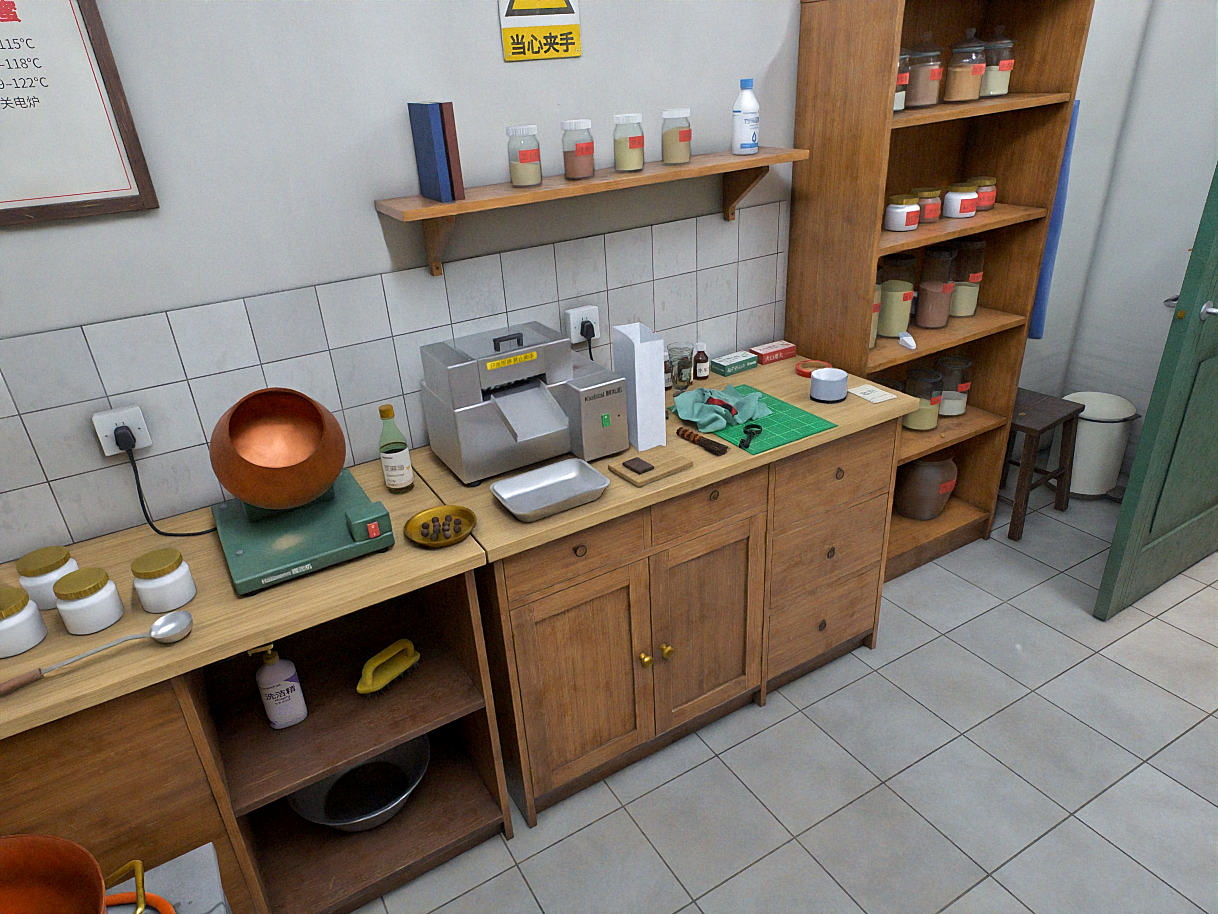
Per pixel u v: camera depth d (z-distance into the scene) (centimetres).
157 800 148.3
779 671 232.1
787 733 224.5
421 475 192.4
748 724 228.3
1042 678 237.9
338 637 202.5
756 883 185.6
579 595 182.2
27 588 150.0
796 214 238.6
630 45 197.1
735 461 188.5
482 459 183.1
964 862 187.5
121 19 147.3
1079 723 222.2
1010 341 271.7
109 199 153.8
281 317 178.3
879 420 208.7
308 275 178.6
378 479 191.8
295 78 164.0
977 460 295.9
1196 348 221.8
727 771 214.1
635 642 197.2
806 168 230.4
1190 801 199.1
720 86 213.7
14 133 144.5
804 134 227.7
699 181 221.0
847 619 240.0
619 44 195.6
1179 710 224.6
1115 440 311.7
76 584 143.2
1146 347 320.1
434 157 167.6
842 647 244.1
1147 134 300.4
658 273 224.3
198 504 184.0
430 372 182.4
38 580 149.8
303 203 172.9
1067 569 284.0
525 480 180.8
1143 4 286.8
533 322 195.7
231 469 151.5
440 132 165.6
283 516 169.4
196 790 151.6
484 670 175.9
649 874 189.2
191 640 141.3
